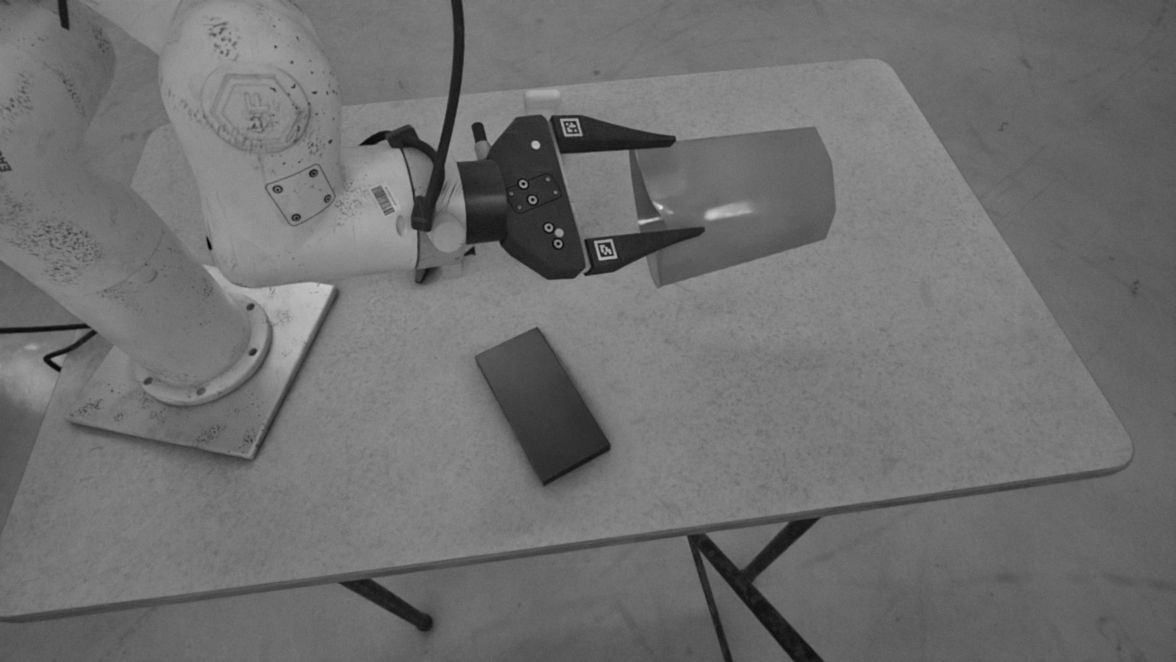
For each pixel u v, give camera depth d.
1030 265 1.566
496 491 0.520
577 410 0.542
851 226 0.674
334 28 2.166
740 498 0.514
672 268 0.475
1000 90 1.942
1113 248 1.593
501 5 2.230
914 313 0.612
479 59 2.057
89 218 0.397
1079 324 1.468
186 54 0.240
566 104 0.790
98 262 0.418
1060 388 0.565
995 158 1.776
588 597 1.156
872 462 0.530
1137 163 1.760
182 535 0.503
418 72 2.023
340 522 0.507
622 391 0.569
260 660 1.105
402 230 0.337
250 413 0.550
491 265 0.650
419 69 2.032
